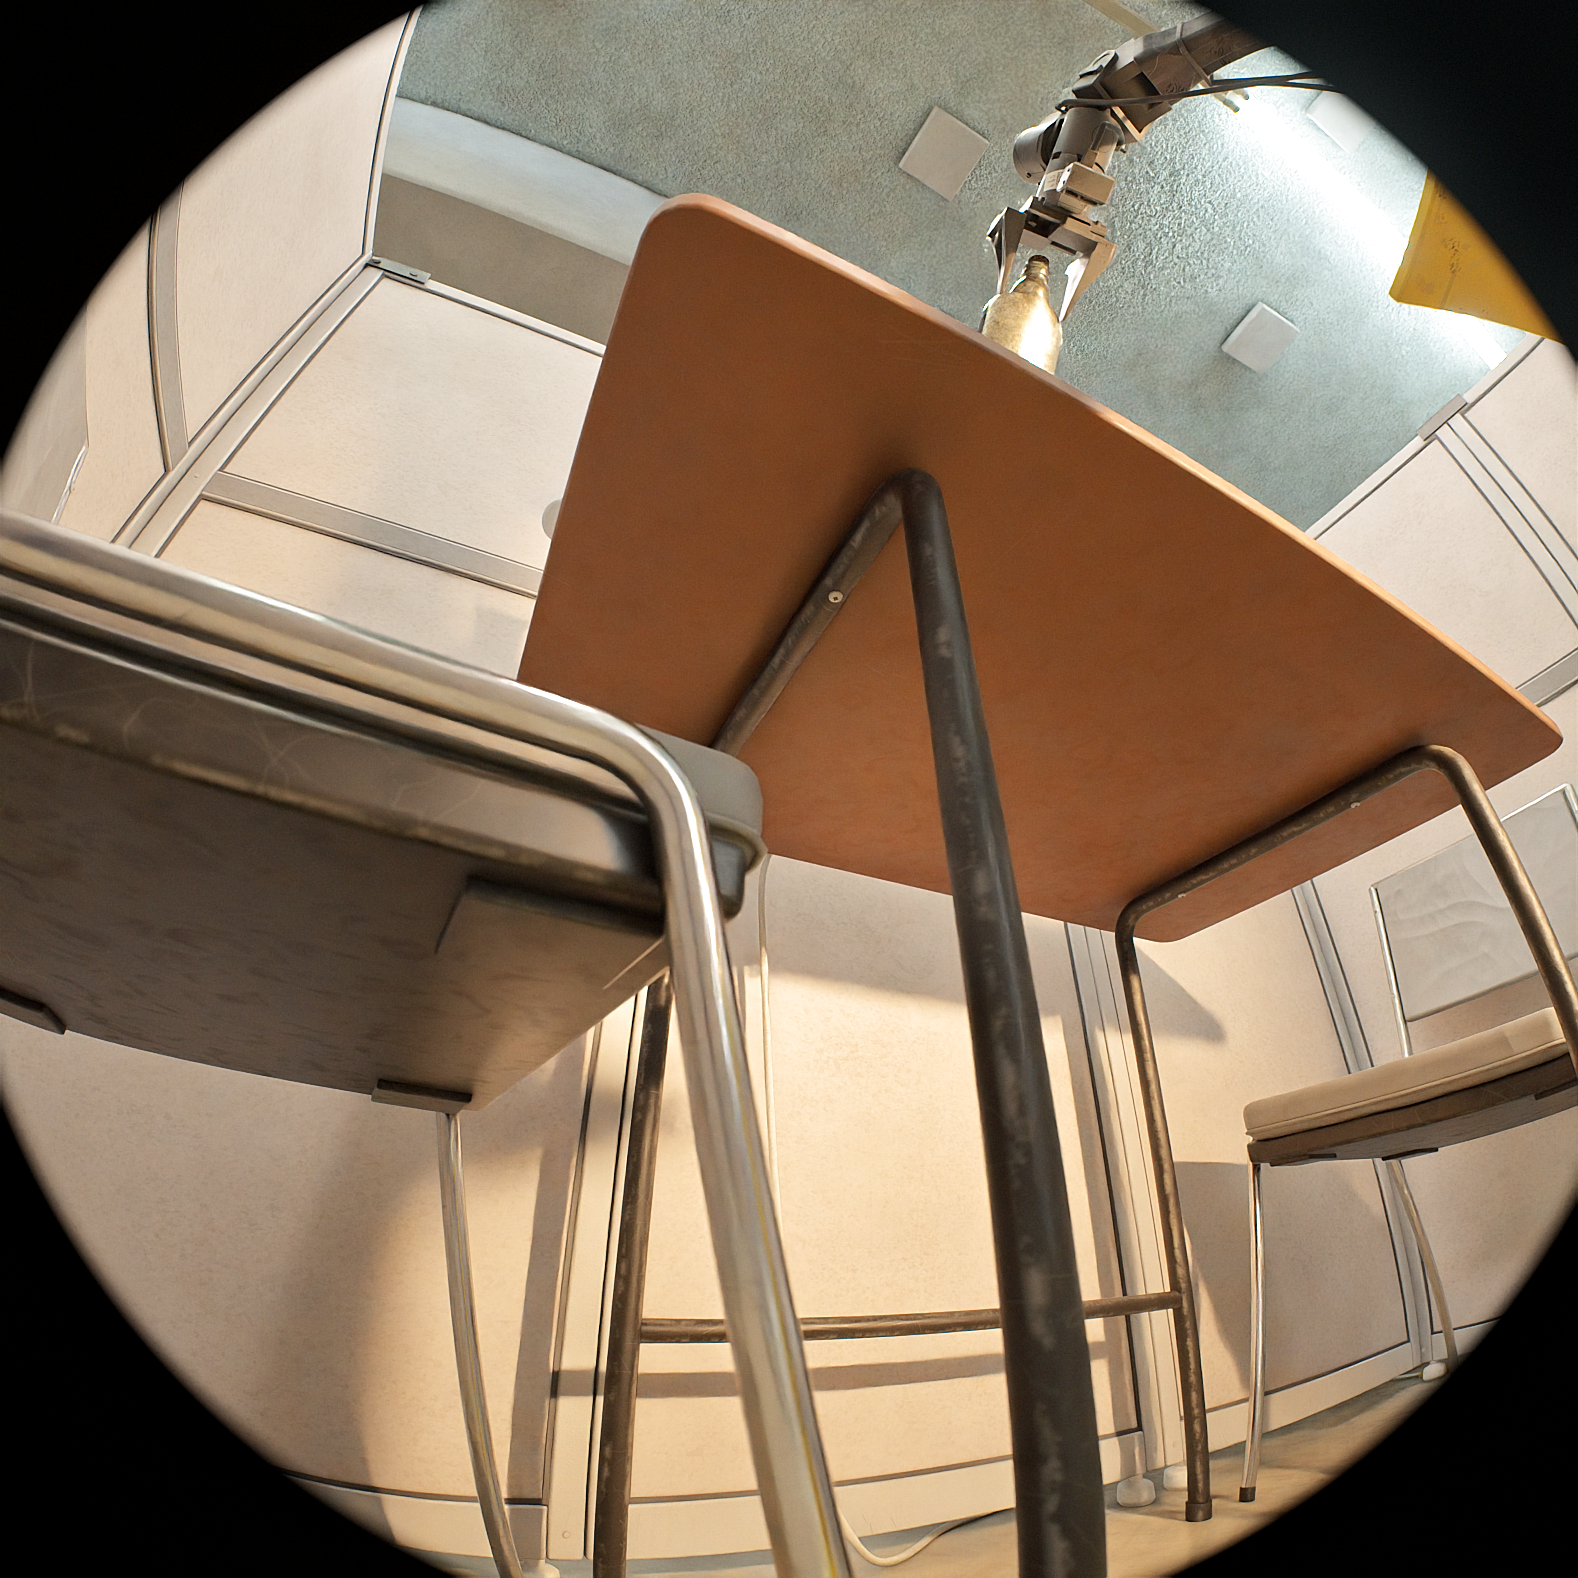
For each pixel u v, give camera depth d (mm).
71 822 184
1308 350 3569
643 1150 602
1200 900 1008
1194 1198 995
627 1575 563
